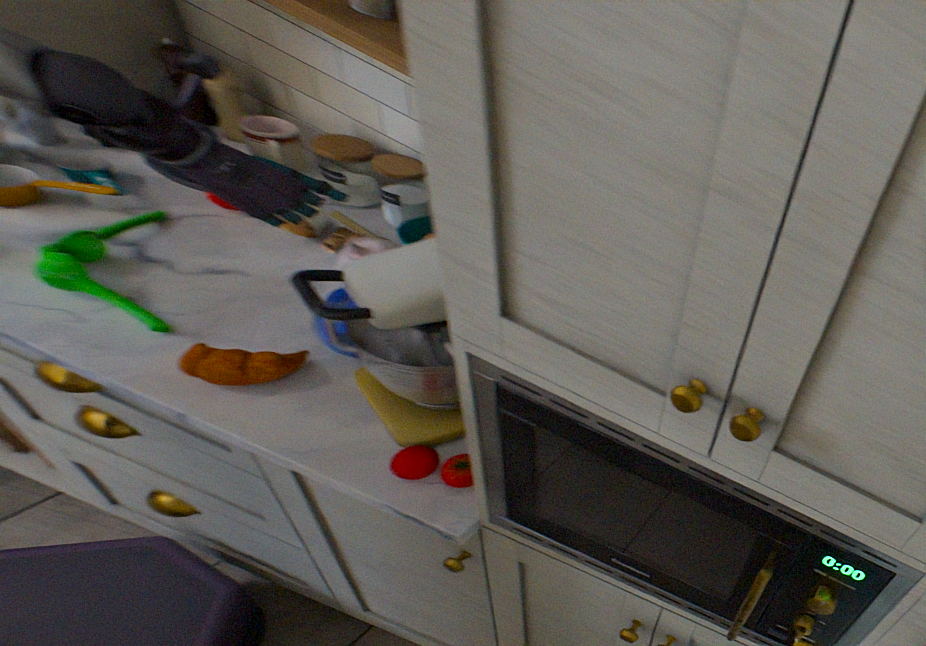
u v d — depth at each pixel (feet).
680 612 2.858
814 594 2.360
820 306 1.511
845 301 1.513
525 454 2.309
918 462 1.825
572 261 1.647
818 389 1.731
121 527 4.235
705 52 1.210
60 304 2.637
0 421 3.805
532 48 1.291
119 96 1.944
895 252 1.392
